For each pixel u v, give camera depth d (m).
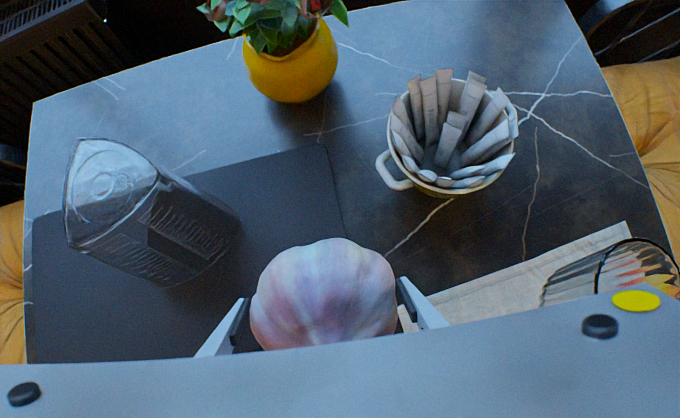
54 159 0.507
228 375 0.066
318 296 0.142
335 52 0.434
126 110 0.514
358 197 0.449
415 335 0.072
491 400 0.051
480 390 0.053
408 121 0.400
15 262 0.770
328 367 0.065
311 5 0.323
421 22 0.506
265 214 0.451
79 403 0.060
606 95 0.453
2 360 0.701
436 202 0.438
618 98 0.726
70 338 0.432
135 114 0.511
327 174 0.456
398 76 0.486
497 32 0.491
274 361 0.069
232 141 0.483
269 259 0.436
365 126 0.471
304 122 0.481
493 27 0.494
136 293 0.440
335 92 0.488
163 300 0.435
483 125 0.400
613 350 0.055
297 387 0.061
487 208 0.431
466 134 0.437
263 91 0.438
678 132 0.708
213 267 0.440
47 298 0.449
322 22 0.420
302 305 0.142
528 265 0.408
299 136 0.476
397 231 0.434
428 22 0.505
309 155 0.465
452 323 0.401
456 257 0.420
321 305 0.142
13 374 0.069
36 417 0.056
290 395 0.059
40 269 0.461
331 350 0.071
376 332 0.148
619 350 0.055
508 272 0.408
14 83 0.738
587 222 0.414
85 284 0.449
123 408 0.058
